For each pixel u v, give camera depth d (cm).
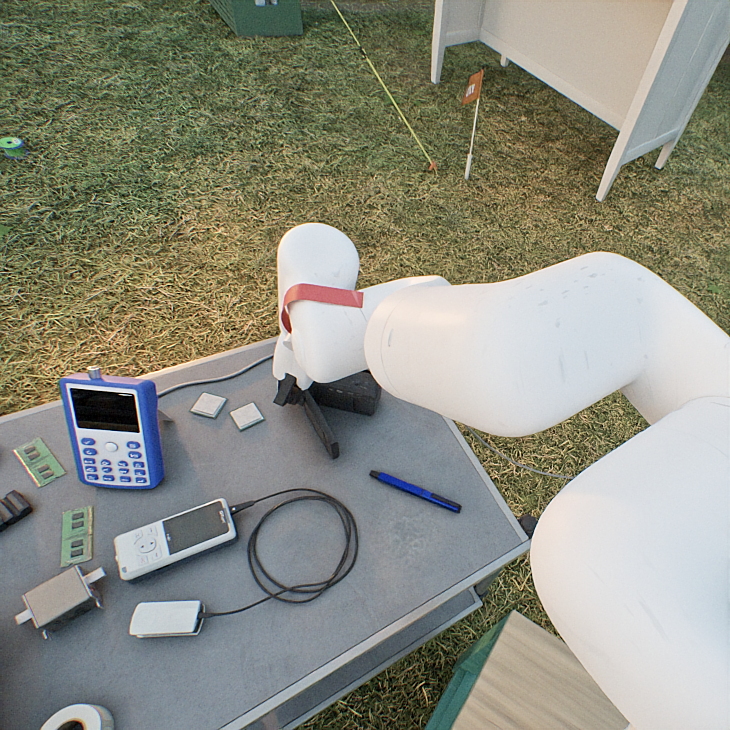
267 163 198.6
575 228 217.1
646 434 23.8
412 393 30.3
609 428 158.8
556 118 270.9
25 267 146.3
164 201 175.4
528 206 219.2
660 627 16.6
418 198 204.4
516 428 24.7
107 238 160.7
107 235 161.4
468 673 98.3
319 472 69.0
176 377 72.7
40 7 229.1
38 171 170.7
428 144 230.8
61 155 177.1
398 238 189.7
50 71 202.7
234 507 62.3
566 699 63.2
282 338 56.5
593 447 152.5
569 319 24.1
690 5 171.3
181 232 166.9
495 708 61.0
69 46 215.1
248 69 235.7
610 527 18.6
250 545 61.8
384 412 76.5
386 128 231.0
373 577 62.6
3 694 49.3
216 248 167.9
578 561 18.1
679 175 263.6
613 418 161.1
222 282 160.2
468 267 188.5
